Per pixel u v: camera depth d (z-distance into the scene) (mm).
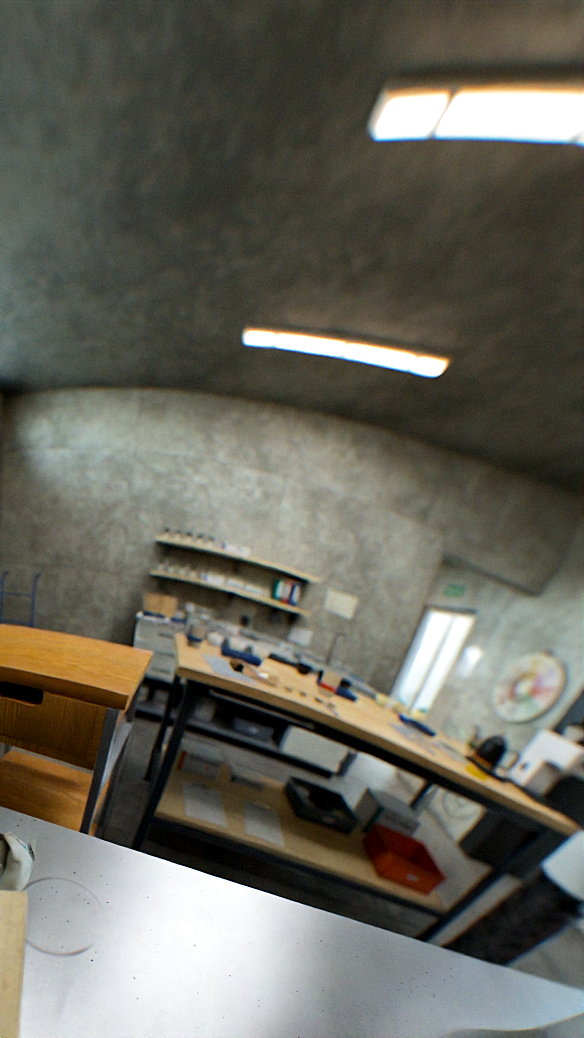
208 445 1785
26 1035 234
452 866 1449
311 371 888
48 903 341
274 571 2145
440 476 965
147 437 1955
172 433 1847
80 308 942
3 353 1450
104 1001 257
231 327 817
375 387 762
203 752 1689
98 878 369
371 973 238
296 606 2202
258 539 2064
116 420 1956
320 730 921
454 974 206
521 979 169
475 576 1425
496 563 998
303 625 2253
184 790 1589
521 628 1057
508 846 1250
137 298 799
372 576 1686
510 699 1195
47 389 1951
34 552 3025
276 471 1653
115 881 366
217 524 2163
